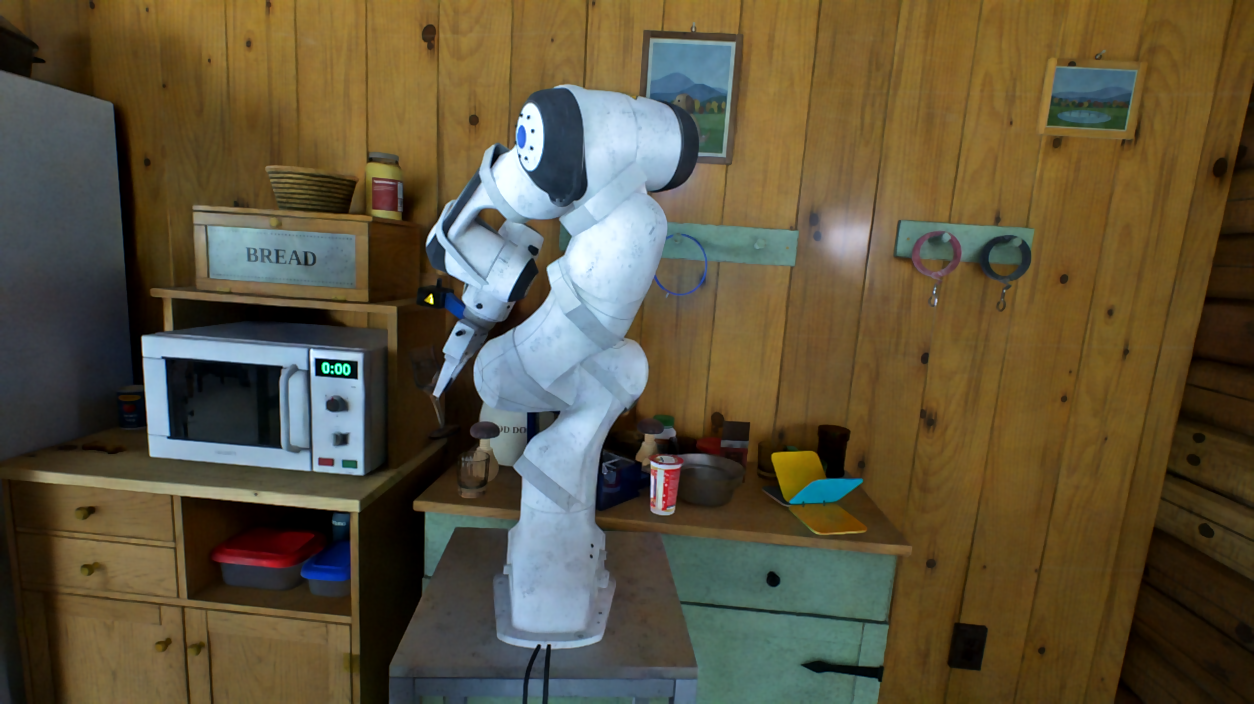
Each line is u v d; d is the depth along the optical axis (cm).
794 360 155.0
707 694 124.1
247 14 150.6
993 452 155.3
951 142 144.0
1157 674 151.5
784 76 144.2
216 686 128.4
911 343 152.3
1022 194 144.7
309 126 154.0
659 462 119.1
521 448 140.5
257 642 125.9
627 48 145.6
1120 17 137.1
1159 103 139.4
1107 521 156.1
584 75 148.1
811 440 158.1
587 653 76.2
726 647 122.1
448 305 110.7
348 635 123.7
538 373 77.1
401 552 141.3
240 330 137.7
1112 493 154.8
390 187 141.9
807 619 119.3
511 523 120.5
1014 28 139.0
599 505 120.2
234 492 118.5
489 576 92.7
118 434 144.9
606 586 84.3
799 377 155.6
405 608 146.2
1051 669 163.7
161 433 127.0
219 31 151.7
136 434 145.7
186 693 128.8
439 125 151.7
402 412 134.9
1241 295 138.0
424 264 157.7
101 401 153.9
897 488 158.6
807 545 115.6
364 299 127.8
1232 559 134.3
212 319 144.0
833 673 121.4
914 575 162.1
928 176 145.6
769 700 123.3
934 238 142.9
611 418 85.7
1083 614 160.6
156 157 158.1
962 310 150.1
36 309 136.3
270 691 127.7
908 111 143.5
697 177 149.4
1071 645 162.2
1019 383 152.0
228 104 154.7
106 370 154.6
